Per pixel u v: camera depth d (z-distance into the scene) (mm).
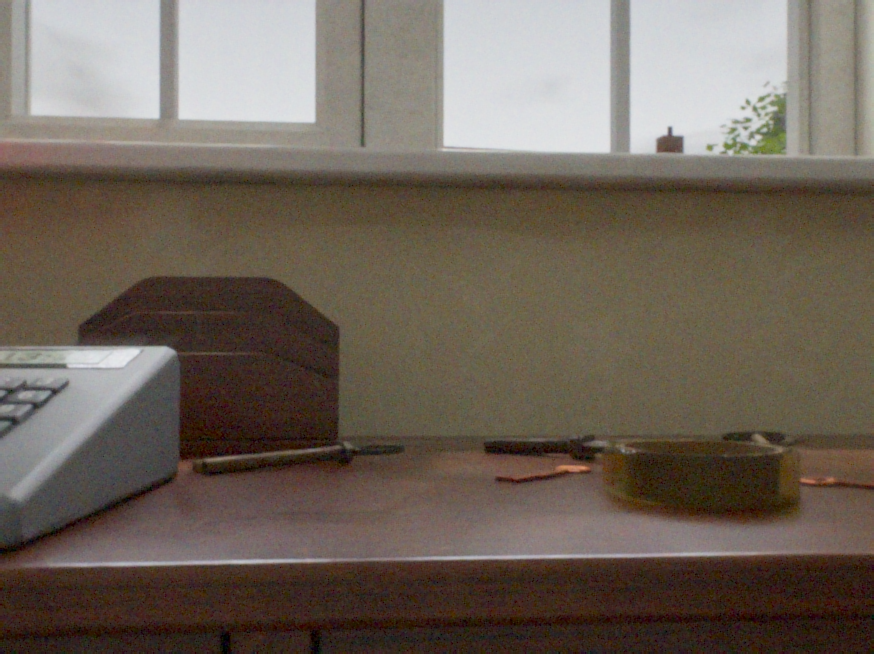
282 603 313
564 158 821
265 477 531
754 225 870
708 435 819
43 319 814
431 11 1002
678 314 862
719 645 356
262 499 450
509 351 848
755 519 399
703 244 865
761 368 867
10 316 812
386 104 996
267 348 698
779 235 872
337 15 1007
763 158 837
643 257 860
